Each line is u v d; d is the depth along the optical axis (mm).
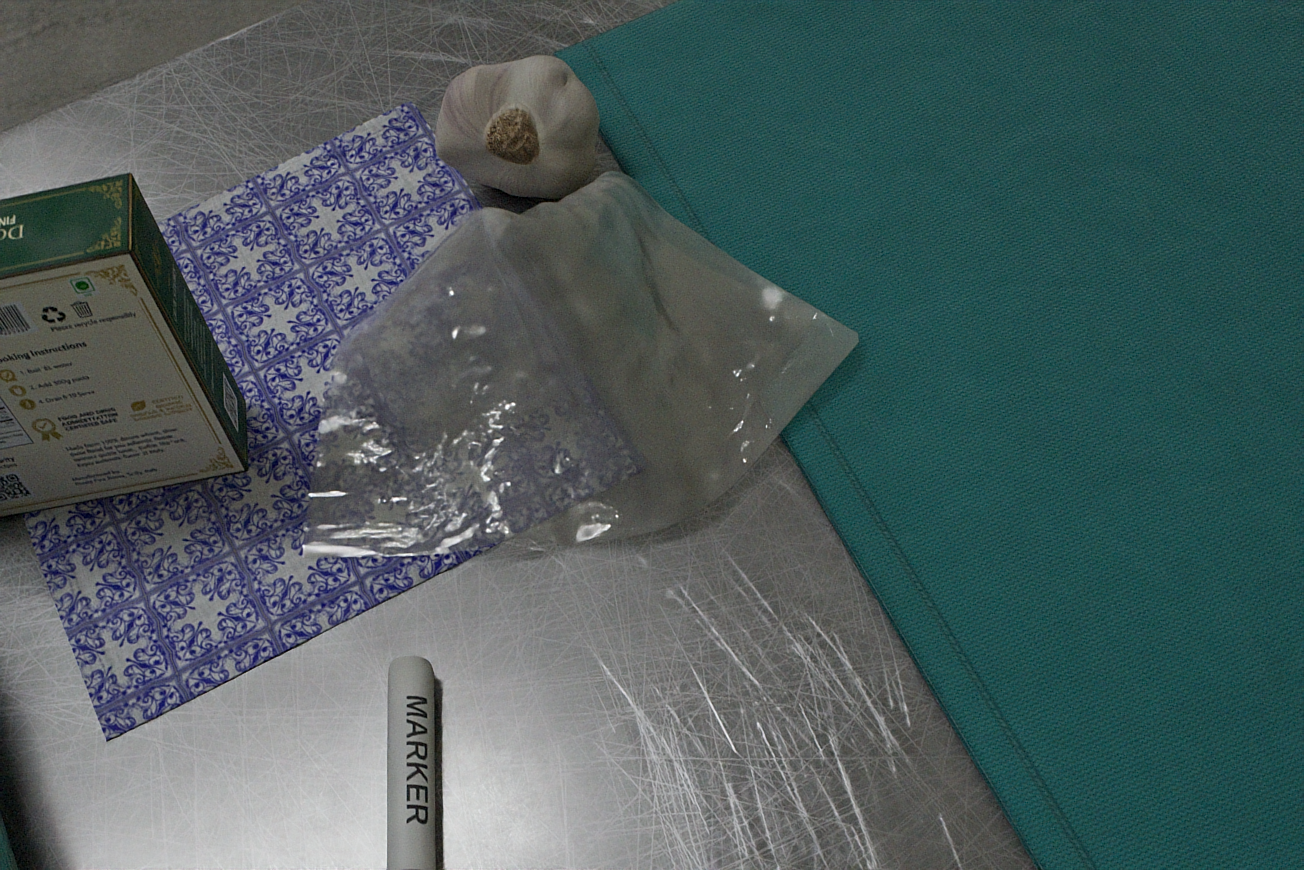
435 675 588
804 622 573
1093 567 558
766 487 599
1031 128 643
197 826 578
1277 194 610
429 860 544
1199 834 513
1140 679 538
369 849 564
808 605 575
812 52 679
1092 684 540
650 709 568
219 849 573
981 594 560
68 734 604
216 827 577
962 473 582
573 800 559
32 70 1923
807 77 673
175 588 622
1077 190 626
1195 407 578
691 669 572
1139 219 616
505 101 637
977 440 587
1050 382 592
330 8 745
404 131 703
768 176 655
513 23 721
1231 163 620
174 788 587
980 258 620
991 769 532
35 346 558
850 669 562
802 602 576
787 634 572
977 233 626
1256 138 623
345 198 693
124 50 1911
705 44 691
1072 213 622
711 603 582
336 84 724
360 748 581
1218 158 622
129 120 736
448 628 596
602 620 586
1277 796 514
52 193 538
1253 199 611
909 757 545
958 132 648
